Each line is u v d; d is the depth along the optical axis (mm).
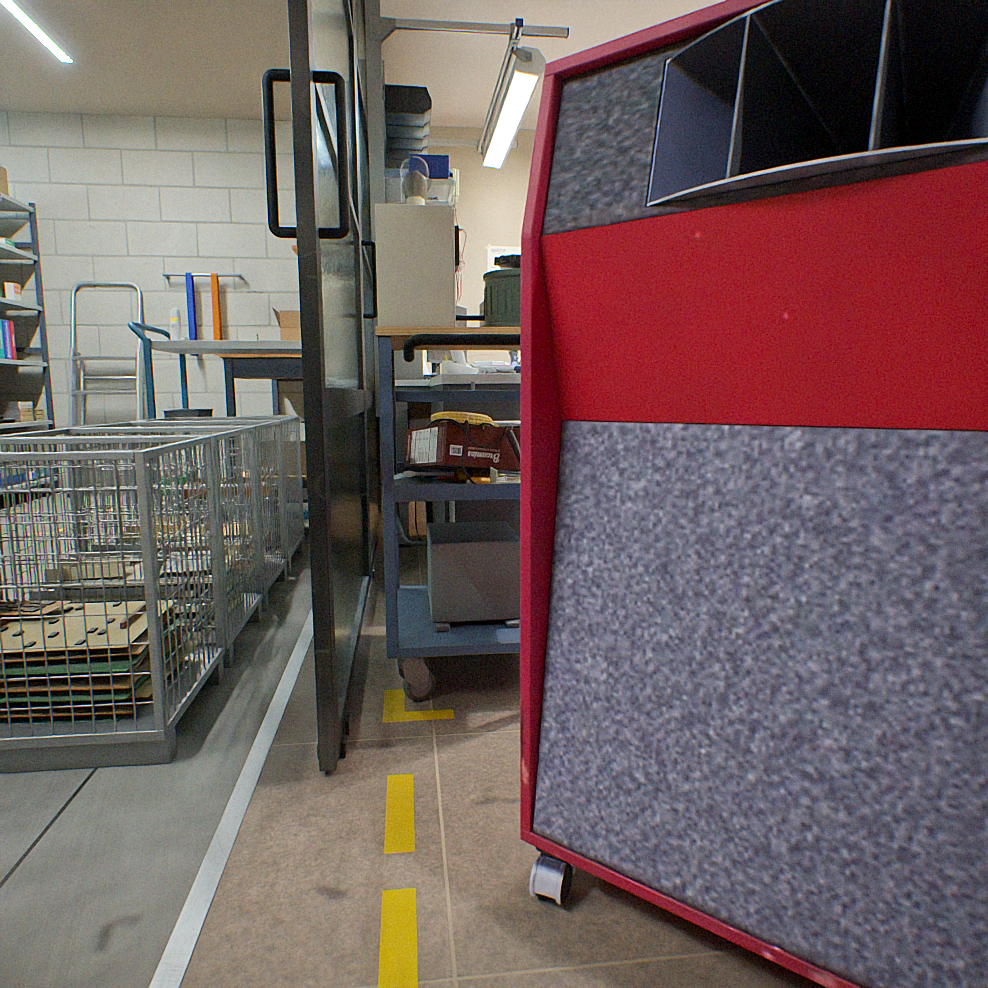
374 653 1869
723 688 807
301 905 950
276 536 2468
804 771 752
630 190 801
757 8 699
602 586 903
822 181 671
